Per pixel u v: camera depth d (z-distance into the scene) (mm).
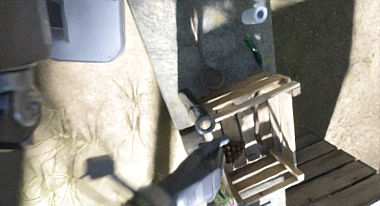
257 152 808
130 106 1319
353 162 1422
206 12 541
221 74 581
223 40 586
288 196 1356
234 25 574
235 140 753
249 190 923
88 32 895
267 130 768
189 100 517
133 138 1443
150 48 551
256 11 498
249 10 527
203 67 597
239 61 627
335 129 1924
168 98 628
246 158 824
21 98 317
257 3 560
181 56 579
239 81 637
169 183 207
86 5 848
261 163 794
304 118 1762
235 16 563
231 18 563
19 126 326
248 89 558
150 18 517
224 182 687
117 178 175
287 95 566
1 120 290
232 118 705
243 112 704
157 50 557
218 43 586
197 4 527
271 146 812
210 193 230
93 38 910
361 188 1236
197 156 233
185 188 206
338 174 1378
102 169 162
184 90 603
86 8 853
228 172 822
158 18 521
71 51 913
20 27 298
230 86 626
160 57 567
